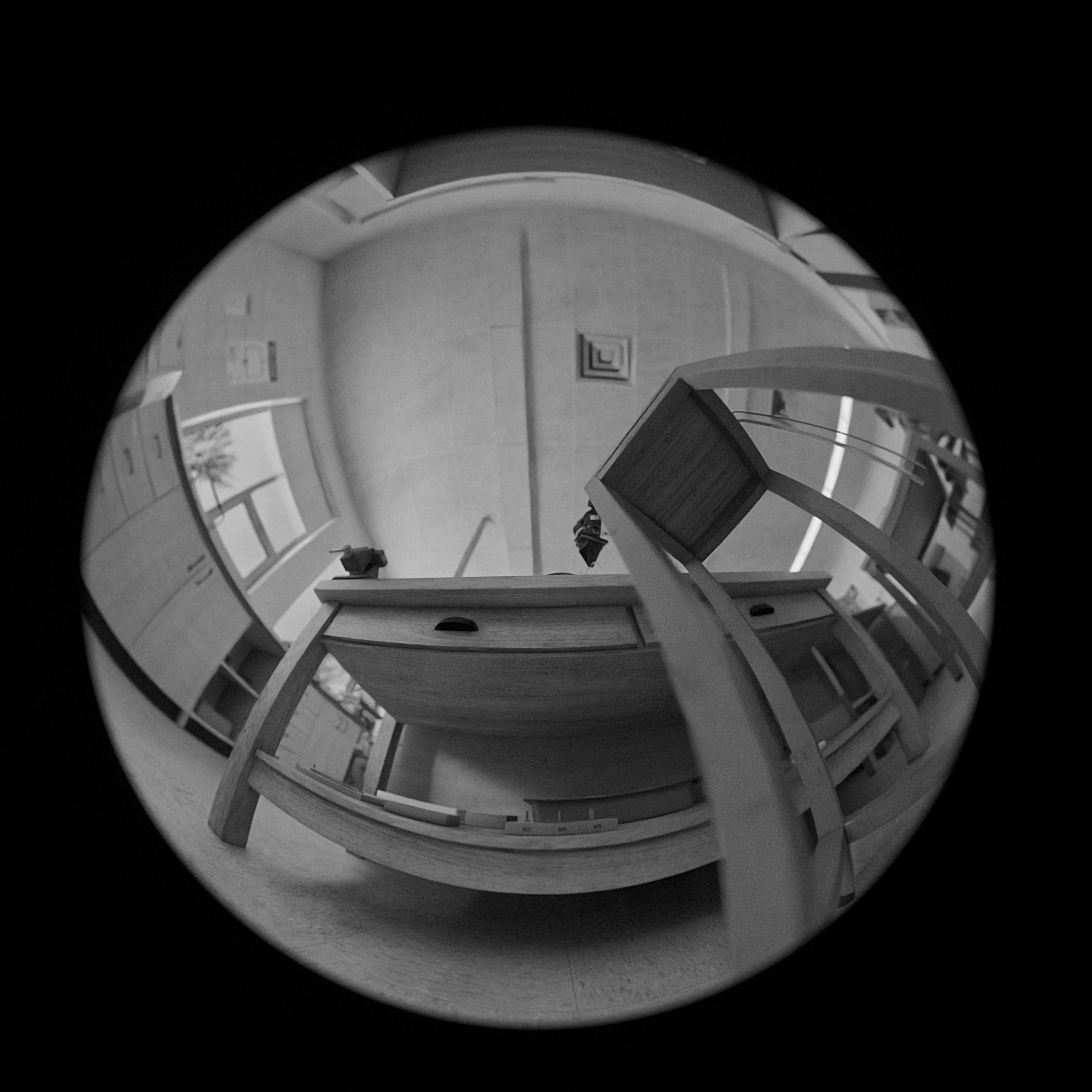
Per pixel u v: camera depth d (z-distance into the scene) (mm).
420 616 560
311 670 447
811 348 76
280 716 316
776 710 234
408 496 2572
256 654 1082
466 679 543
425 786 671
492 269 1114
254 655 1071
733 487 455
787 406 1638
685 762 703
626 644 480
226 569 689
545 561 3109
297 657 416
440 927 126
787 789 55
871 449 1459
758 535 2768
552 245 954
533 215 678
